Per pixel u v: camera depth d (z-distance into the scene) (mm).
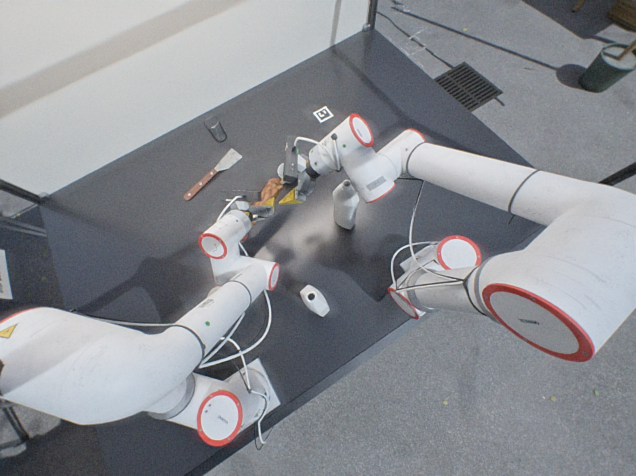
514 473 1266
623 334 1424
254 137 1167
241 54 1115
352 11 1231
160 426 817
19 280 1828
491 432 1327
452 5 2408
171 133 1215
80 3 755
